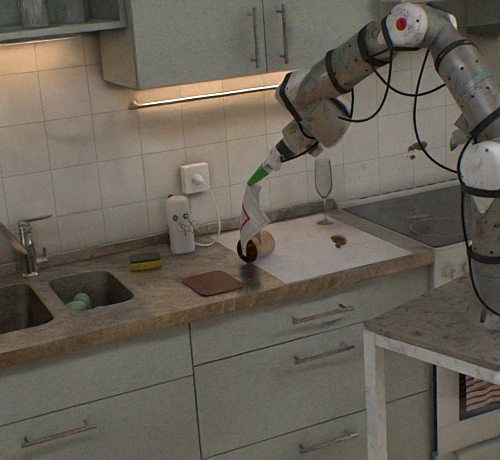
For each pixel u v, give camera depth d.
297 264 2.773
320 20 2.771
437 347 2.079
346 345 2.762
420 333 2.149
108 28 2.555
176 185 3.067
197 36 2.617
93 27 2.537
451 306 2.292
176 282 2.702
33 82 2.792
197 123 3.049
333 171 3.314
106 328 2.406
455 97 2.190
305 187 3.279
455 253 2.864
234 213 3.182
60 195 2.906
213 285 2.641
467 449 3.055
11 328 2.815
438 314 2.249
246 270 2.759
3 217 2.845
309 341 2.734
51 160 2.869
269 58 2.728
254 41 2.655
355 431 2.884
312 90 2.390
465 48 2.172
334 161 3.306
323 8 2.766
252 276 2.704
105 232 2.997
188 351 2.568
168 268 2.829
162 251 2.998
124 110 2.933
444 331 2.150
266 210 3.233
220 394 2.644
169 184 3.055
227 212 3.169
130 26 2.550
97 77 2.872
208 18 2.619
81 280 2.851
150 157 3.006
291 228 3.134
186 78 2.631
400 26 2.180
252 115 3.128
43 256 2.869
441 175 3.522
